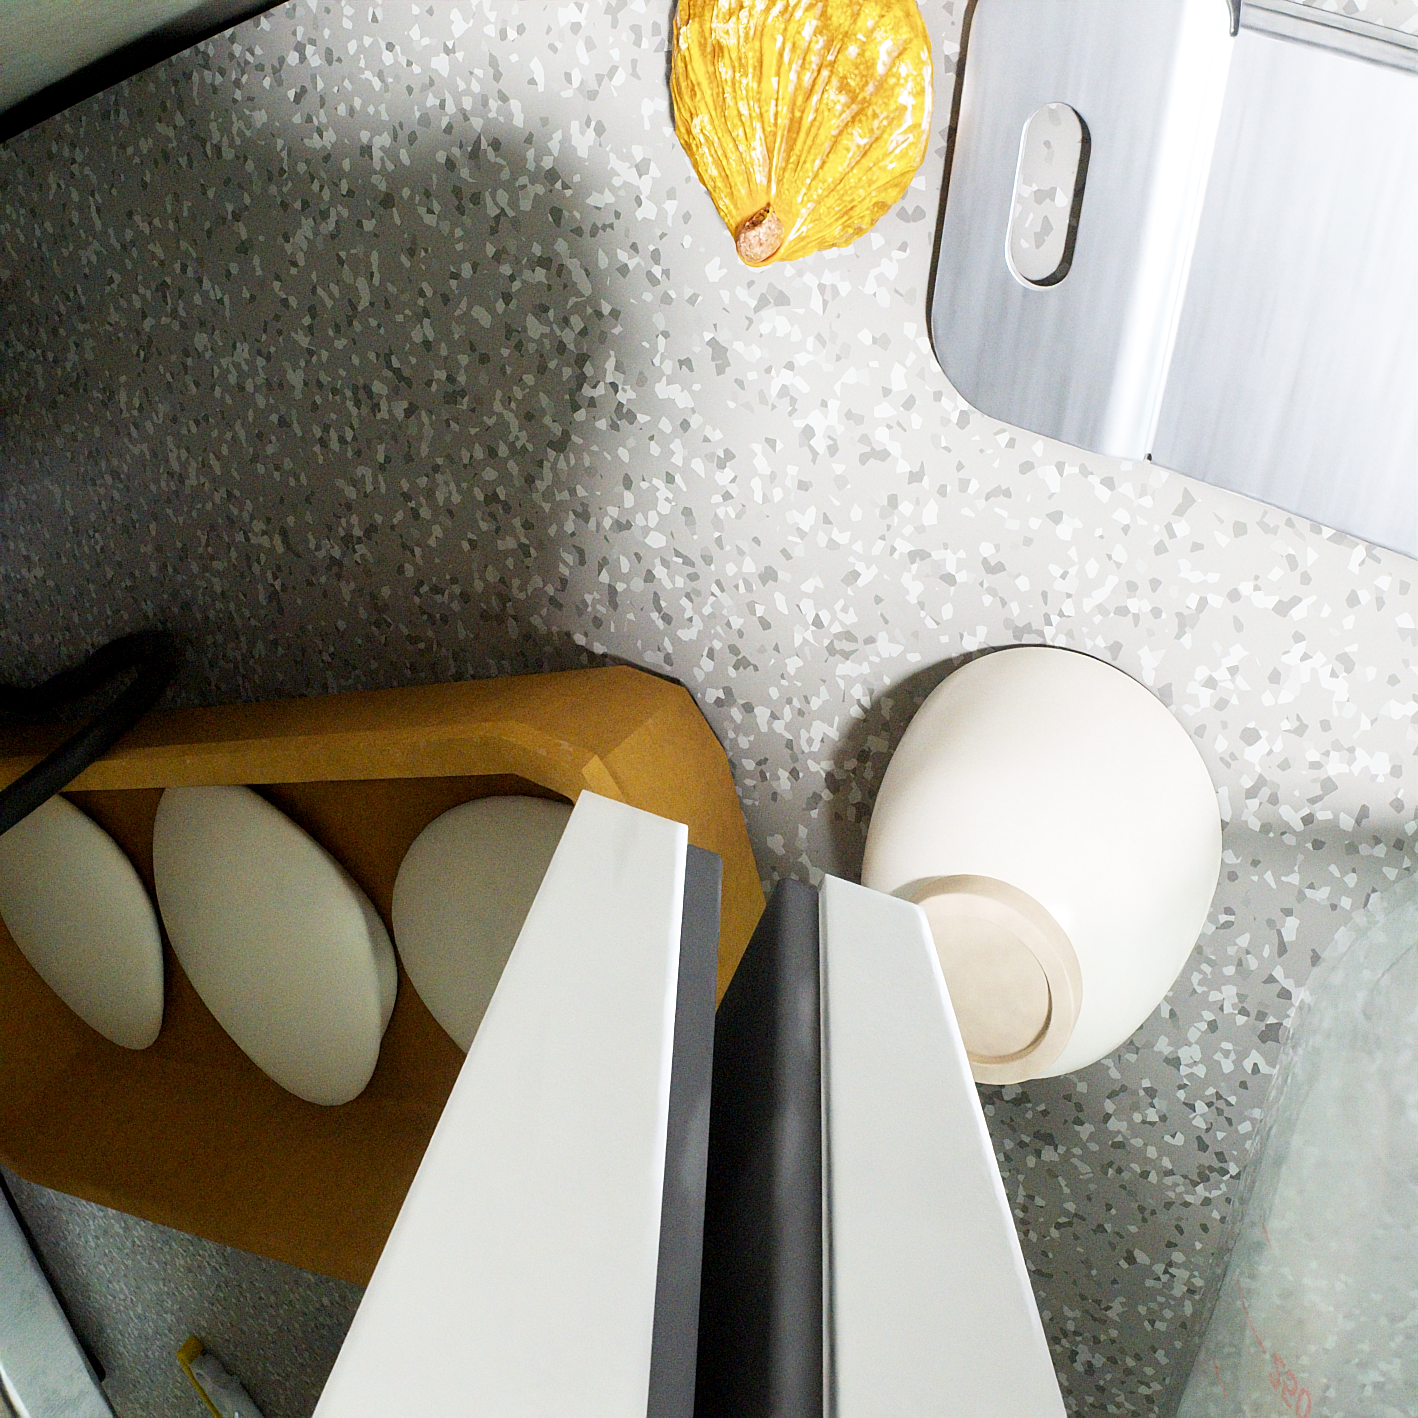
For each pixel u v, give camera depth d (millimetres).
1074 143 205
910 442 239
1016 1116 285
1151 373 210
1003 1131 289
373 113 266
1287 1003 244
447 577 304
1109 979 214
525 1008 52
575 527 282
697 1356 55
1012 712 227
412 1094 382
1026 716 226
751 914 285
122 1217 530
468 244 268
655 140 240
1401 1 174
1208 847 228
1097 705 227
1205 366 207
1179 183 196
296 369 303
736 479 259
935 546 245
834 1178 52
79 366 339
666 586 277
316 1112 400
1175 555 223
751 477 257
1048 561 235
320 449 308
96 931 400
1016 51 199
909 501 244
